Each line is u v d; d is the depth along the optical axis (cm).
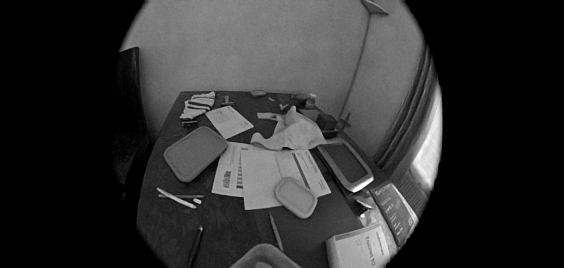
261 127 60.9
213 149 39.9
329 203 34.8
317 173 44.4
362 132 126.0
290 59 98.7
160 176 26.7
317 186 39.6
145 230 12.8
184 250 15.4
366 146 120.1
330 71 117.9
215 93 80.3
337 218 30.4
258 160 44.0
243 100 80.1
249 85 98.5
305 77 112.1
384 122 99.2
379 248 16.6
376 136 108.3
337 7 83.5
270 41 86.1
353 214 31.5
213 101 68.1
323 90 127.2
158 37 52.2
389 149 80.0
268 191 35.0
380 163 88.1
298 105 94.1
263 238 23.9
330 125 63.4
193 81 80.0
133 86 47.5
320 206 33.6
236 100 78.0
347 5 83.8
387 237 22.1
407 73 69.5
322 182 41.3
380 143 103.2
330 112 148.5
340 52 109.9
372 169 51.6
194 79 79.6
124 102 45.8
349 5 84.1
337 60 113.8
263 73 97.5
